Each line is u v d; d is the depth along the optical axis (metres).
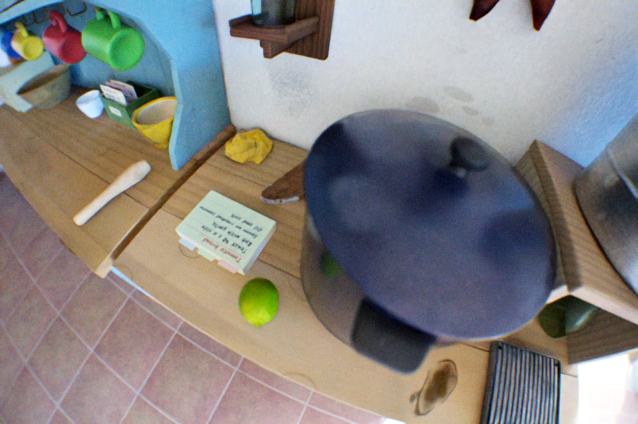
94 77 0.672
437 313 0.153
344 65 0.399
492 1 0.206
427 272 0.164
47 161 0.483
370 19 0.323
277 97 0.507
